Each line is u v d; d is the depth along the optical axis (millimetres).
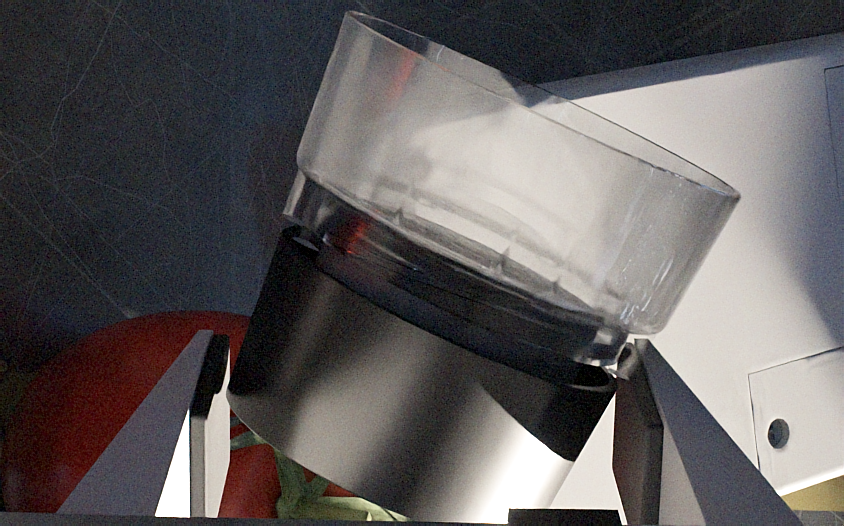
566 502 391
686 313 406
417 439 234
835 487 466
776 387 420
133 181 370
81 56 364
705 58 421
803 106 423
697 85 407
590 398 241
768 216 418
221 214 380
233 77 380
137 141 370
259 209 384
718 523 201
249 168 383
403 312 237
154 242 372
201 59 377
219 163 379
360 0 395
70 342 364
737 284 414
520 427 236
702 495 209
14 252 358
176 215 375
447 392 233
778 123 419
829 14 463
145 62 371
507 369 233
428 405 233
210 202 378
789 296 421
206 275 378
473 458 235
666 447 231
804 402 424
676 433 228
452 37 407
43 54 360
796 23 457
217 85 379
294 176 388
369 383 234
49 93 361
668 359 404
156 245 373
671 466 227
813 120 424
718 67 410
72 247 364
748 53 421
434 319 236
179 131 375
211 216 379
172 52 374
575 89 392
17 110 357
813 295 425
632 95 398
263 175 384
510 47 414
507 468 238
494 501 239
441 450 234
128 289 370
